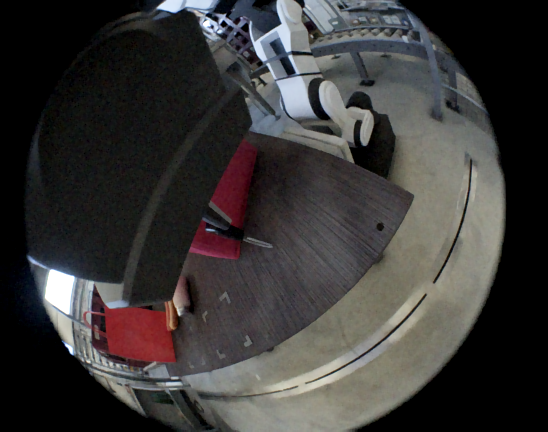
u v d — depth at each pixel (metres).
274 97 2.100
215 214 0.088
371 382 0.205
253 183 0.327
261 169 0.329
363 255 0.141
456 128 0.282
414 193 0.526
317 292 0.157
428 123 0.486
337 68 1.375
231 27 1.108
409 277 0.415
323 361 0.458
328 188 0.206
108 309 0.208
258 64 1.943
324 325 0.580
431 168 0.464
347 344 0.448
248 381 0.579
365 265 0.135
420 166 0.522
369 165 0.611
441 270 0.297
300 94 0.354
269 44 0.293
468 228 0.209
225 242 0.248
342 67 1.315
